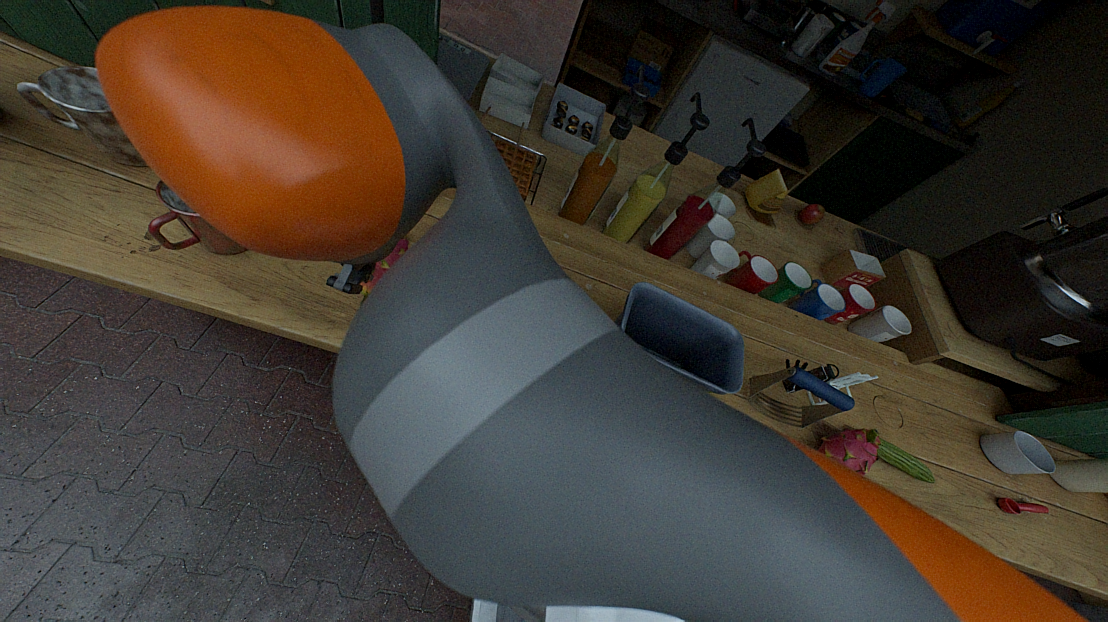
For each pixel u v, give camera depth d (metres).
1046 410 0.904
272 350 1.397
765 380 0.712
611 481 0.124
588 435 0.126
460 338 0.135
